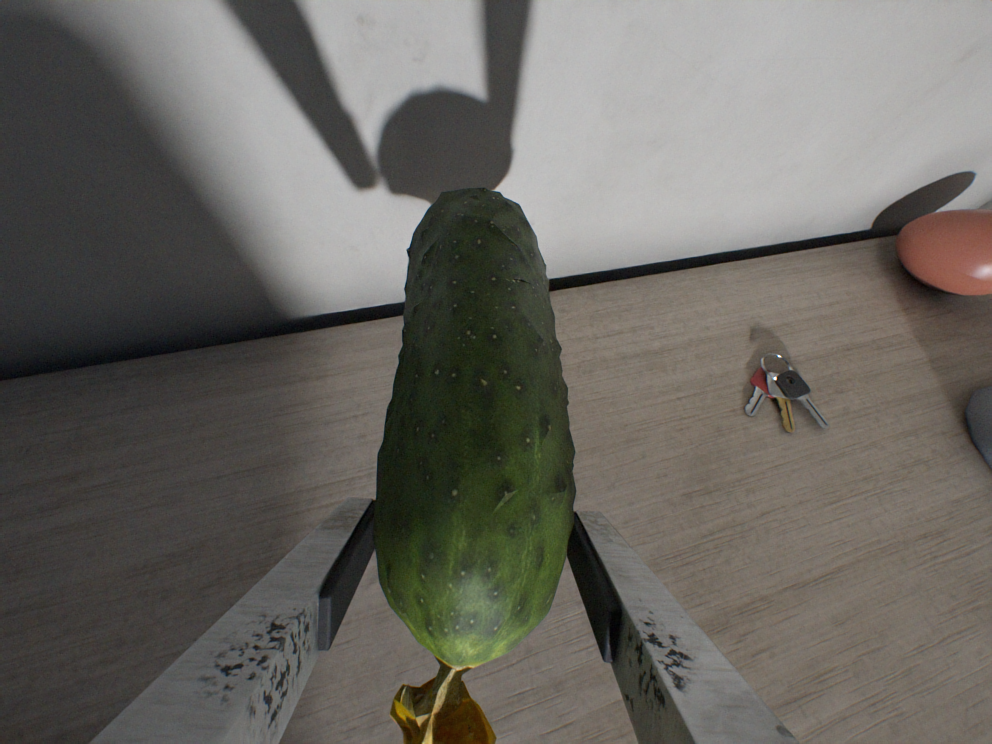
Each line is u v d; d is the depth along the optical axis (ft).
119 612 0.523
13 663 0.489
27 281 0.541
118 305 0.621
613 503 0.659
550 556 0.239
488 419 0.242
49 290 0.563
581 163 0.616
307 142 0.475
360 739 0.490
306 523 0.596
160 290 0.617
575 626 0.570
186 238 0.547
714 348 0.834
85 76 0.368
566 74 0.486
